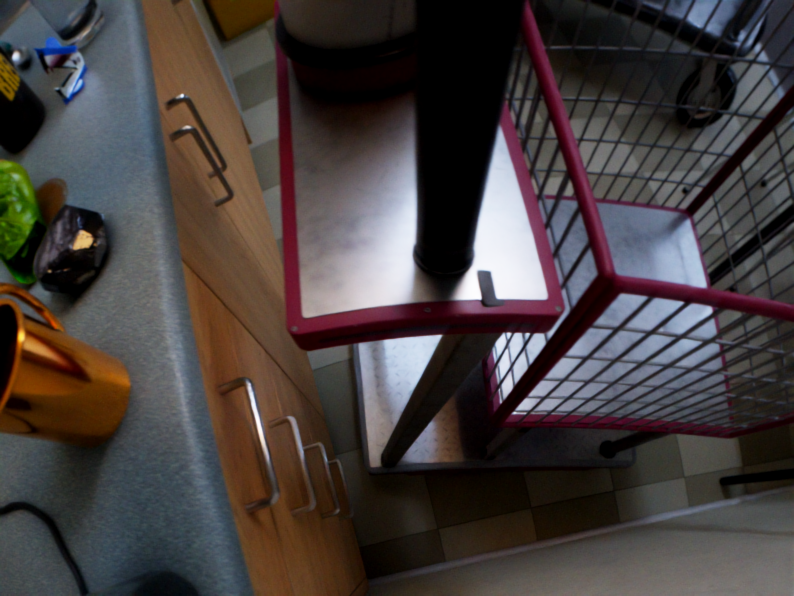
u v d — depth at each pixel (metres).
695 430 0.454
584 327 0.212
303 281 0.222
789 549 0.314
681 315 0.409
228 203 0.428
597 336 0.457
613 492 0.948
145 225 0.193
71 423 0.191
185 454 0.226
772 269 0.622
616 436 0.787
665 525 0.772
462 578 0.807
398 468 0.911
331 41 0.126
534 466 0.853
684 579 0.361
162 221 0.196
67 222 0.168
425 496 1.058
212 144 0.297
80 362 0.173
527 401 0.507
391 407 0.880
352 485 1.087
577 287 0.442
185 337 0.221
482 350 0.277
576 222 0.408
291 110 0.181
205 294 0.305
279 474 0.446
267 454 0.314
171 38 0.247
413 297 0.213
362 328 0.230
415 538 1.087
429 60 0.064
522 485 1.000
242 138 0.666
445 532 1.068
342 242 0.210
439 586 0.785
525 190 0.175
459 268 0.198
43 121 0.174
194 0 0.381
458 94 0.074
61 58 0.133
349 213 0.203
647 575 0.427
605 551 0.668
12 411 0.146
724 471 0.845
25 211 0.172
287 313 0.231
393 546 1.103
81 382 0.178
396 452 0.735
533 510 1.008
